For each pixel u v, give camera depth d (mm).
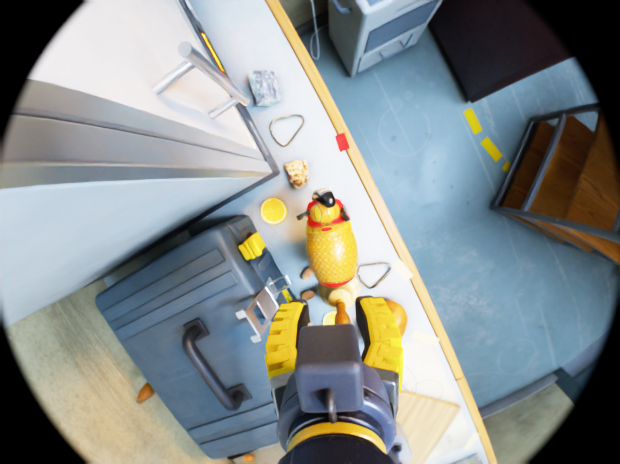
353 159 505
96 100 116
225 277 397
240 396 423
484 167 1322
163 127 168
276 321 184
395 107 1306
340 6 795
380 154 1354
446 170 1342
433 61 1248
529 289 1420
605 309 1400
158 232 388
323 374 89
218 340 422
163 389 452
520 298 1434
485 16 825
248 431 450
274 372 134
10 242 110
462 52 1067
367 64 1193
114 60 150
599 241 888
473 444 608
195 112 245
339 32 1051
